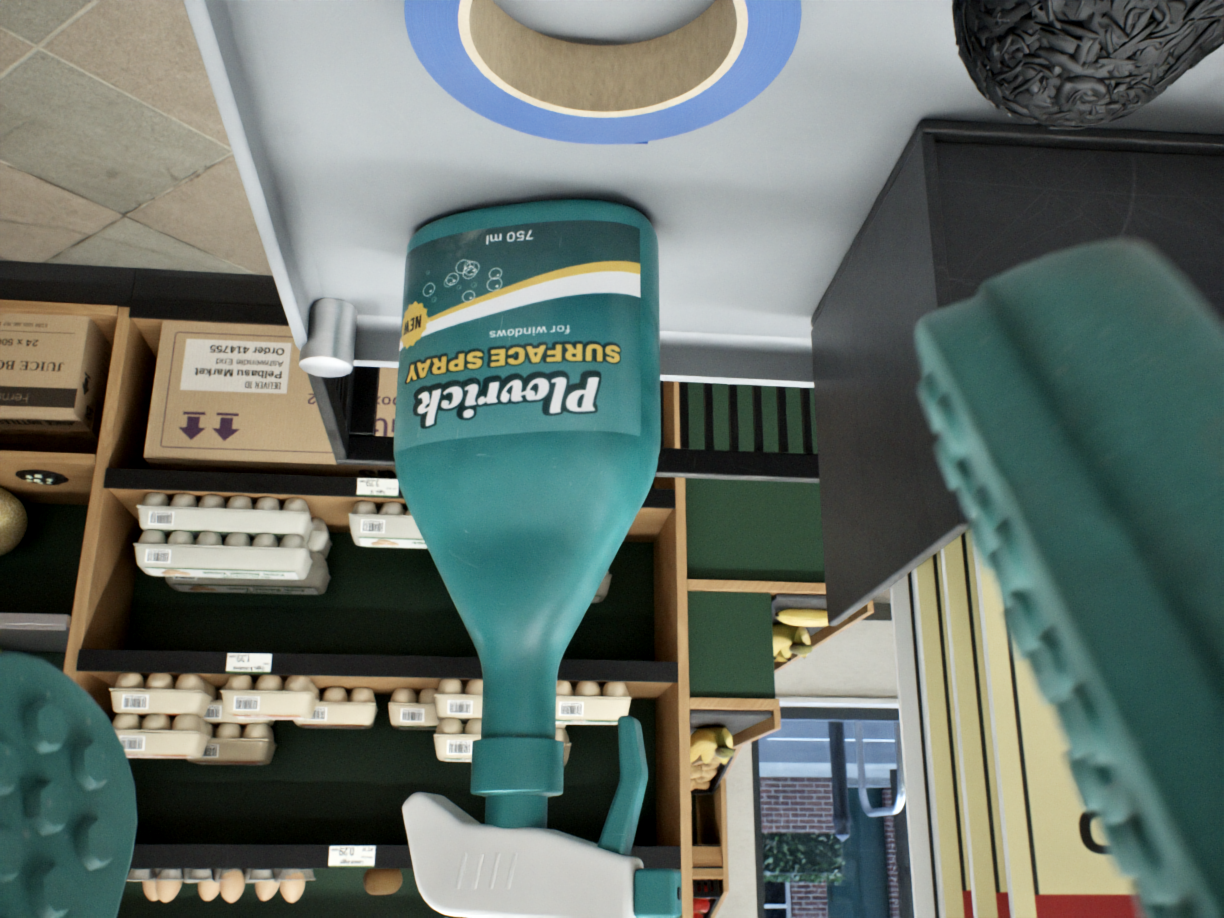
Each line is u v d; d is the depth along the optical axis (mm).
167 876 1985
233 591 2332
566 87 374
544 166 447
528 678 422
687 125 380
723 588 2224
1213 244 416
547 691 425
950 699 432
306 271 523
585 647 2427
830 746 7872
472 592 430
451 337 455
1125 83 272
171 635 2338
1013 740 369
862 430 477
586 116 376
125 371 2242
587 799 2330
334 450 1080
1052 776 366
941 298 394
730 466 1154
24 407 2189
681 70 368
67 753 71
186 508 2165
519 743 411
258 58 387
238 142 395
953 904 409
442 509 441
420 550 2452
